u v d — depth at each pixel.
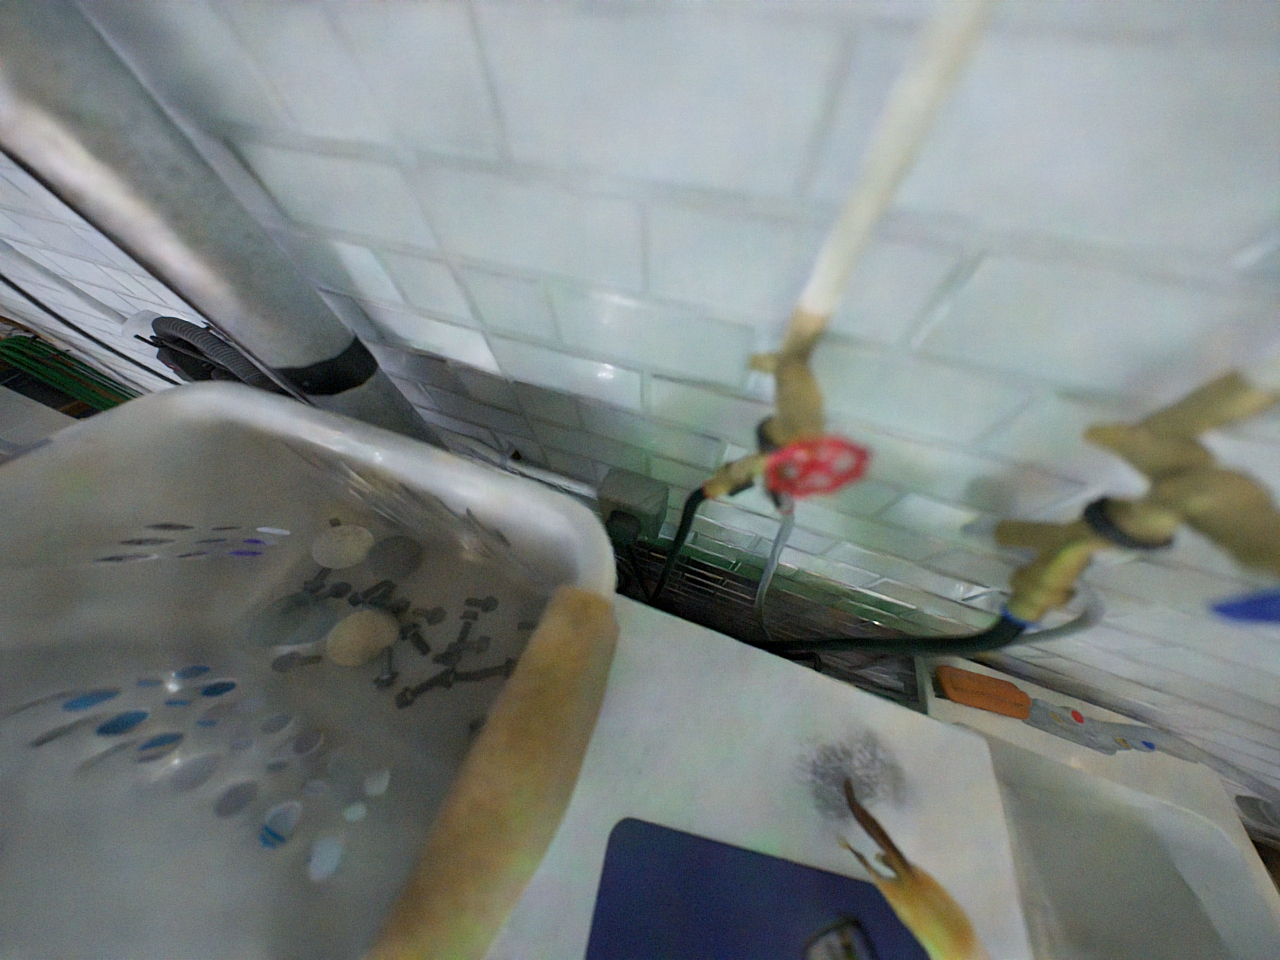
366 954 0.147
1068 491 0.284
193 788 0.250
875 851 0.376
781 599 0.791
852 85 0.155
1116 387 0.212
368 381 0.444
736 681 0.473
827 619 0.780
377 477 0.414
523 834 0.178
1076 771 0.538
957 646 0.294
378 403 0.467
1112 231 0.161
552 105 0.198
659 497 0.507
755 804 0.396
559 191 0.236
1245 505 0.152
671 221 0.225
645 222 0.235
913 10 0.136
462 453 0.747
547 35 0.175
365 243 0.344
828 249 0.169
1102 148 0.144
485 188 0.252
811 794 0.403
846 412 0.300
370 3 0.191
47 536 0.325
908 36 0.139
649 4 0.158
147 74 0.273
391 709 0.404
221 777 0.266
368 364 0.439
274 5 0.207
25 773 0.218
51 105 0.210
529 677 0.206
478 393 0.503
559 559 0.371
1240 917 0.458
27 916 0.161
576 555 0.315
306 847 0.239
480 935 0.161
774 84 0.162
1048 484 0.286
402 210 0.292
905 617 0.614
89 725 0.272
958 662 0.614
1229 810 0.502
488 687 0.421
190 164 0.263
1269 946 0.434
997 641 0.267
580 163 0.217
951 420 0.270
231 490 0.433
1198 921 0.486
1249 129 0.129
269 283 0.325
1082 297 0.184
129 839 0.205
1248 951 0.445
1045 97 0.139
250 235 0.305
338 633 0.391
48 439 0.322
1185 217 0.151
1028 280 0.186
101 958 0.157
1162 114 0.133
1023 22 0.130
